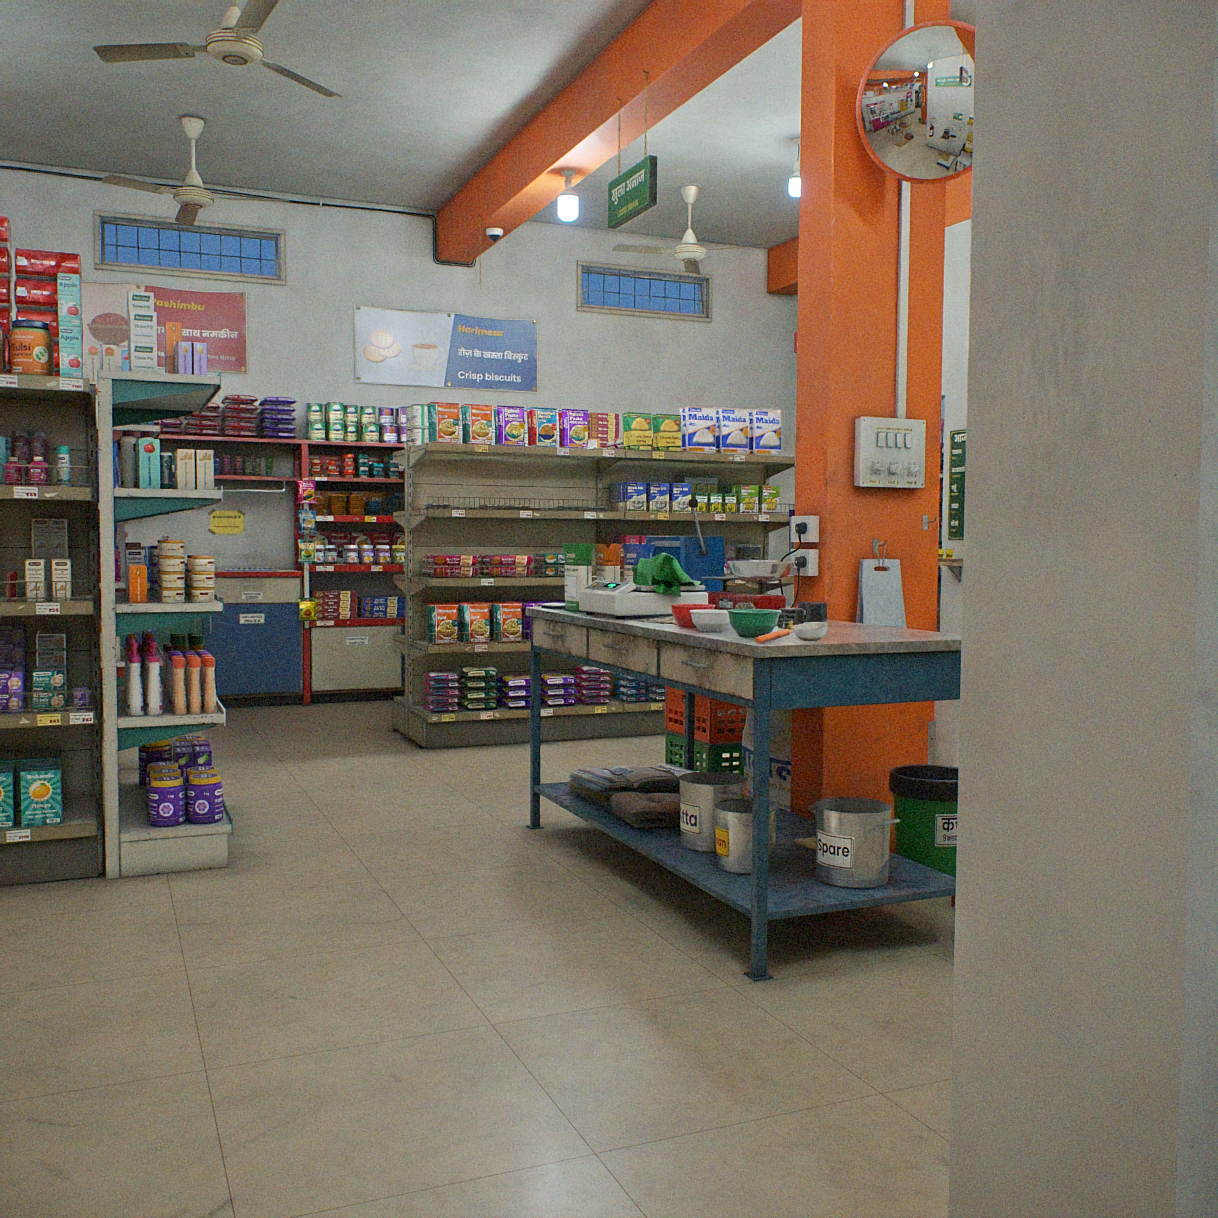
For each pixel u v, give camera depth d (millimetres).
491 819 4561
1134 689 719
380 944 3147
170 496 3742
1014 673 814
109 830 3725
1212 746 689
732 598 3938
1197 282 674
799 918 3387
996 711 831
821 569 3889
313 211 7864
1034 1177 804
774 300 9250
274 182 7561
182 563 3807
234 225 7665
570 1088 2328
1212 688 686
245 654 7451
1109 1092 742
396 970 2958
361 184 7592
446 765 5643
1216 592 684
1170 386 692
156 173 7390
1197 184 673
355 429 7800
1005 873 825
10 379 3550
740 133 6597
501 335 8402
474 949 3113
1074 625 763
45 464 3649
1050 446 780
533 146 6373
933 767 3891
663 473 6876
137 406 4432
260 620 7475
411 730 6290
